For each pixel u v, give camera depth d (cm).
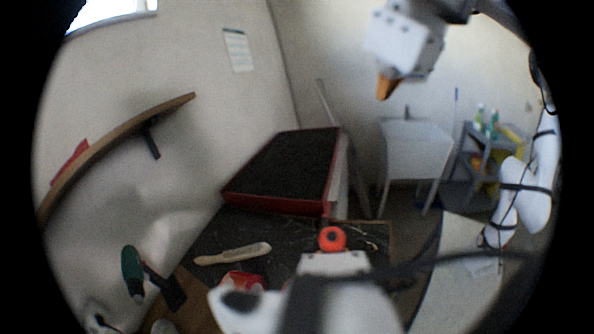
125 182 26.1
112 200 21.2
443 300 20.0
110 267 14.3
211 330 20.3
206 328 20.6
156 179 37.1
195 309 25.2
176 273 35.7
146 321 15.3
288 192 54.2
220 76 60.8
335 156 70.6
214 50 53.6
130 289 10.3
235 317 5.4
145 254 28.5
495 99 50.7
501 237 11.9
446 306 17.6
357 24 83.1
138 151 30.6
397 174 101.4
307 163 68.0
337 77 117.7
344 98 126.8
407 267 5.3
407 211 130.1
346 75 114.1
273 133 110.5
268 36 95.5
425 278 70.7
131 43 17.3
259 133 94.4
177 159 45.2
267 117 102.5
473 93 66.6
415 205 129.5
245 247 42.2
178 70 39.7
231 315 5.6
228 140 70.1
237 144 76.2
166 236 38.1
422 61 7.8
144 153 32.7
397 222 124.5
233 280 24.3
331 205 60.6
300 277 7.2
